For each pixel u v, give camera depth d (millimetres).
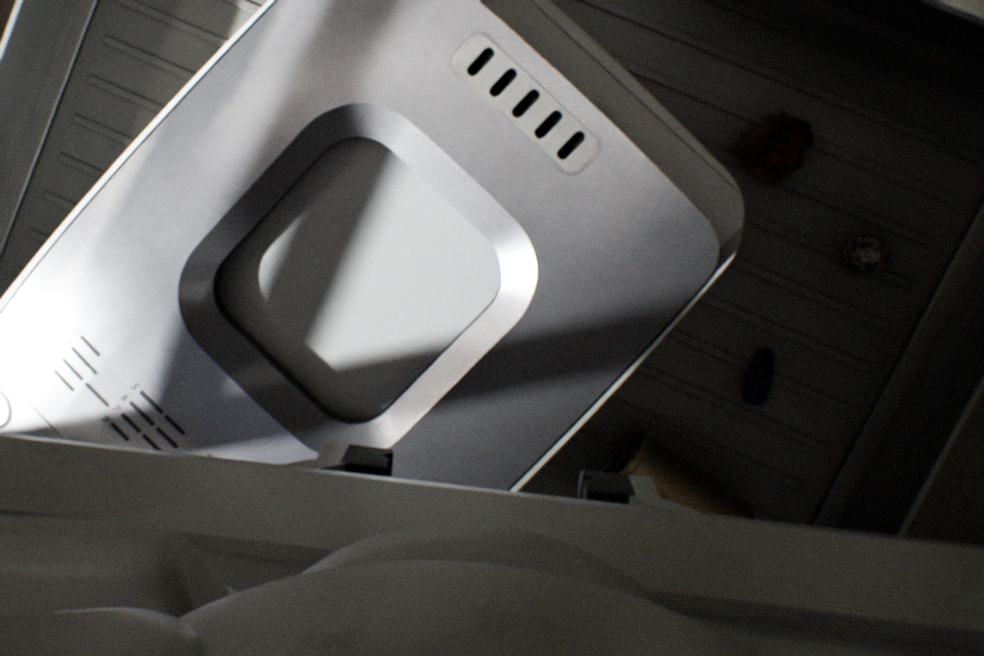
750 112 698
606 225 435
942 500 1665
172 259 464
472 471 459
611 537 161
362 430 464
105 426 483
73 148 769
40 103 769
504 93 434
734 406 718
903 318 698
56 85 766
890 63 684
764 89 696
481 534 122
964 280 690
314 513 163
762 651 133
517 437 456
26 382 493
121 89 758
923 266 693
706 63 700
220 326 469
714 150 703
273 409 464
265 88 453
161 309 467
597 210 435
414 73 440
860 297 701
